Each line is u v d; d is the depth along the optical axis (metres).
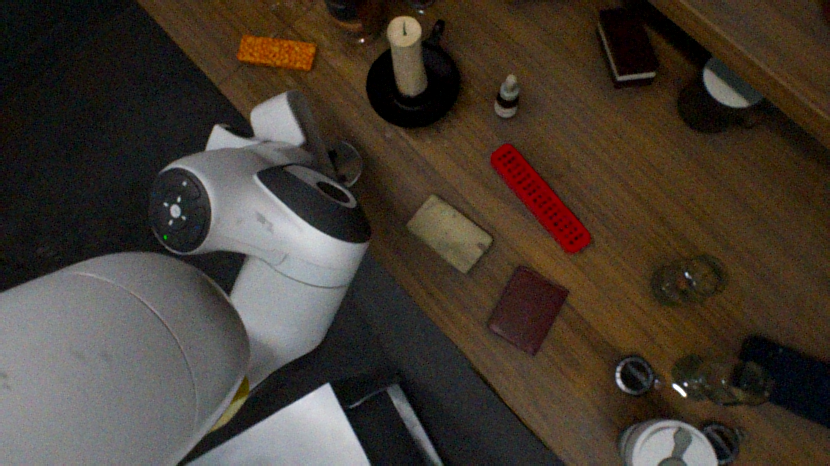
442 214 0.803
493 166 0.823
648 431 0.629
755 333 0.763
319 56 0.892
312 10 0.910
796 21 0.526
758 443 0.733
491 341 0.781
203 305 0.280
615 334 0.773
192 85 1.920
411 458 1.619
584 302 0.785
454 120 0.855
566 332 0.777
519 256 0.804
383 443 1.632
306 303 0.487
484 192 0.827
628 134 0.834
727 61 0.547
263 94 0.883
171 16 0.923
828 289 0.770
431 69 0.844
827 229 0.787
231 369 0.289
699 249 0.792
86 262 0.275
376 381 1.228
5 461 0.181
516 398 0.762
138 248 1.804
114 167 1.870
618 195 0.815
